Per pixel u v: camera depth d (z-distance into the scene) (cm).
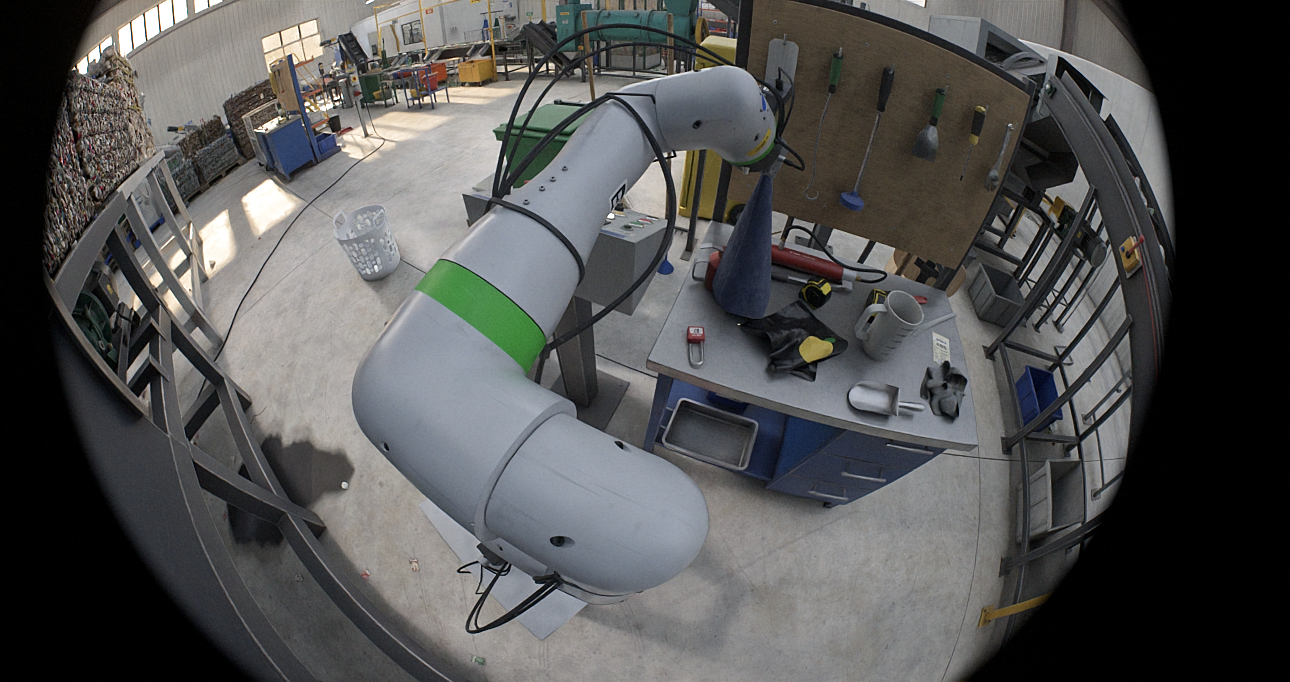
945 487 84.8
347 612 43.4
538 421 19.1
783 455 101.8
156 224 320.7
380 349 21.2
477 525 15.2
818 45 67.7
